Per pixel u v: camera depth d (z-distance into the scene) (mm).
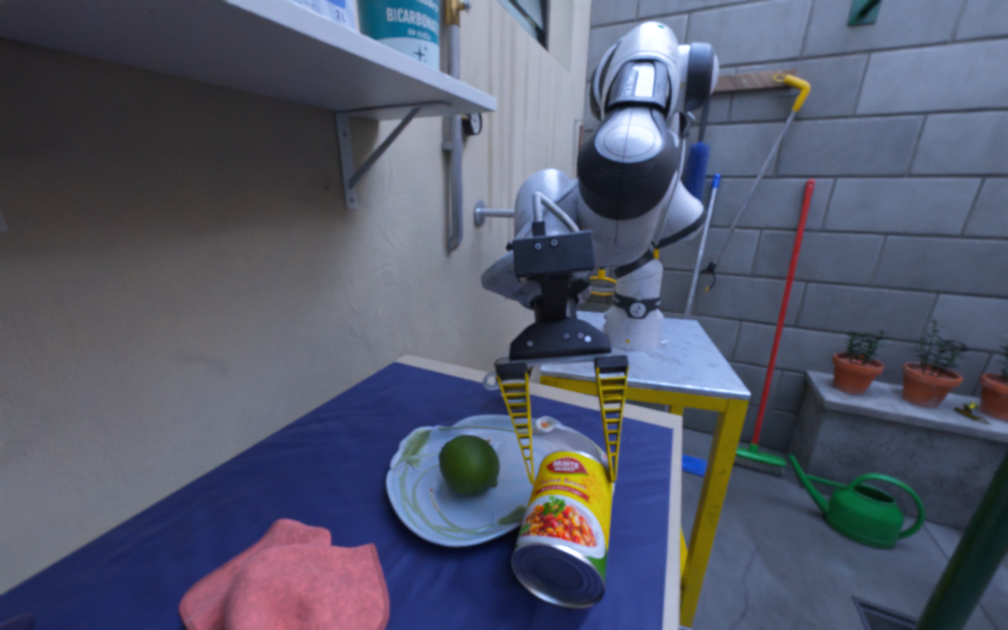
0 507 325
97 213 353
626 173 365
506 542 378
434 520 393
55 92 320
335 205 593
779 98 1493
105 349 372
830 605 1170
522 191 495
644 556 365
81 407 362
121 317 379
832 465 1551
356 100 495
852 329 1604
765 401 1679
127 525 394
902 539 1393
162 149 390
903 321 1526
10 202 307
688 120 1639
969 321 1444
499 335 1266
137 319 391
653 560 361
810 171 1516
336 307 624
